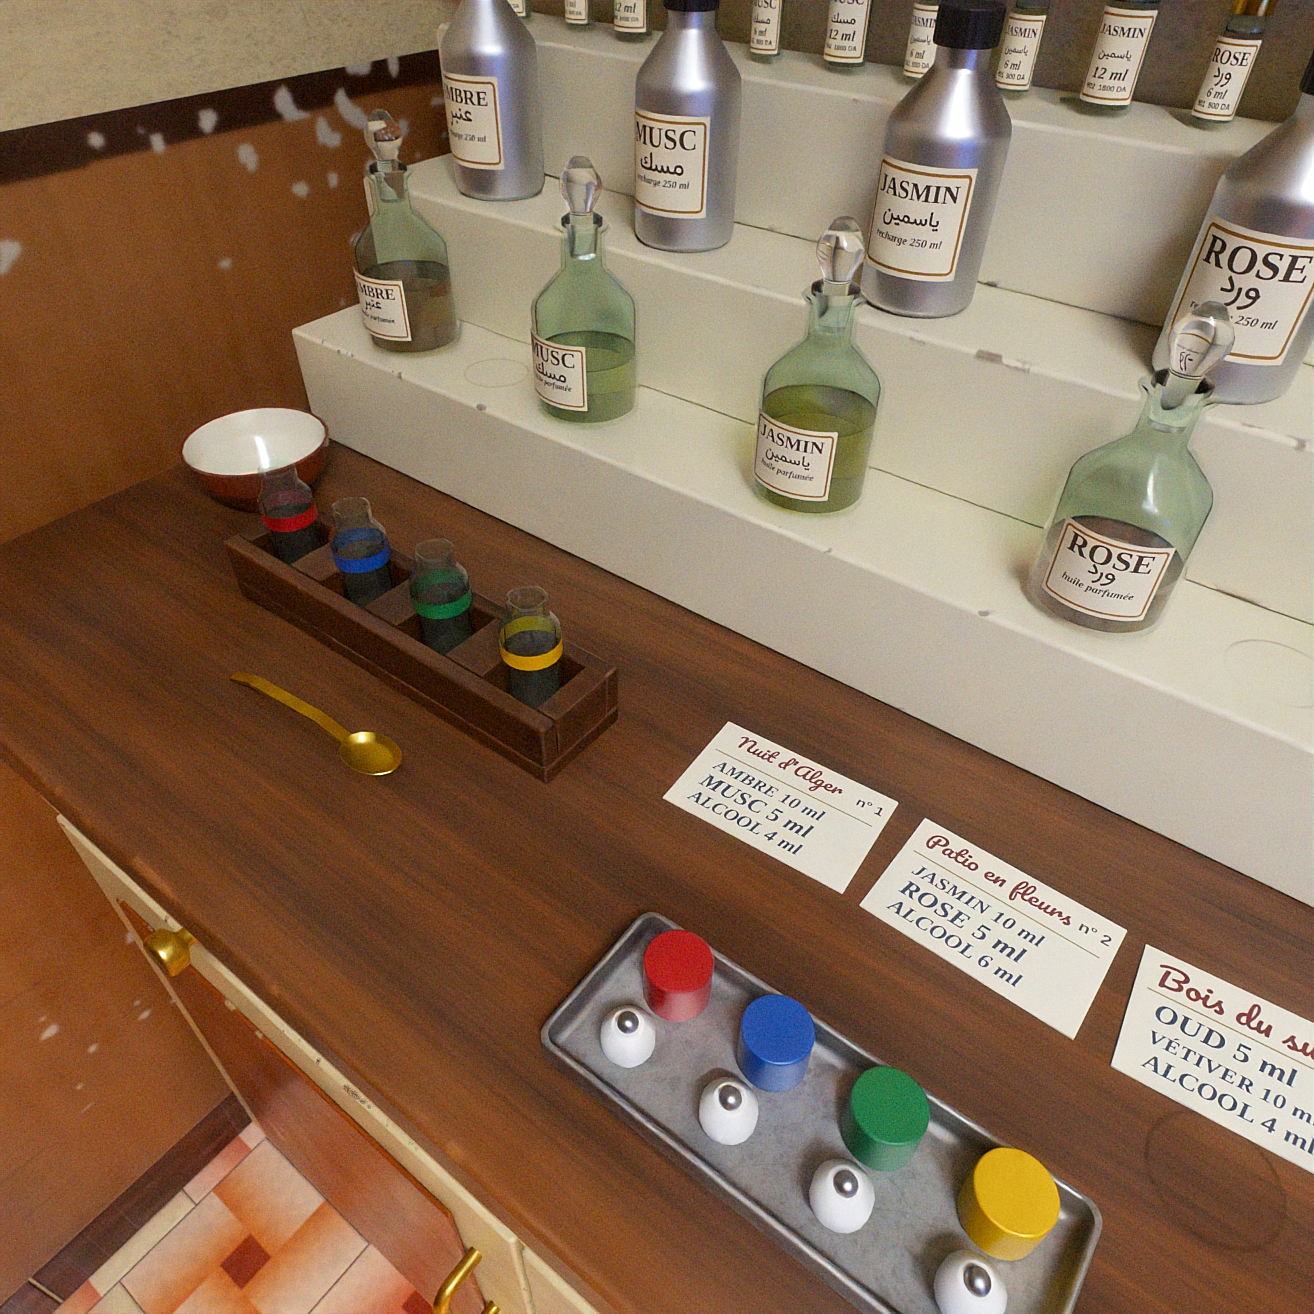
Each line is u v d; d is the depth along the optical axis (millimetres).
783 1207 336
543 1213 337
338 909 428
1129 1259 328
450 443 649
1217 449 437
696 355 591
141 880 452
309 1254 1113
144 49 625
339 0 715
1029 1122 362
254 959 409
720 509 528
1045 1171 323
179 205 683
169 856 448
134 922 749
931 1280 320
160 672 542
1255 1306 319
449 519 663
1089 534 414
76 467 701
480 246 655
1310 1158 353
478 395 620
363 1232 968
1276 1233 335
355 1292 1085
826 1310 316
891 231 488
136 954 946
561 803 475
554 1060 368
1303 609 452
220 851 451
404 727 513
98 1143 1014
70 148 614
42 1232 1002
